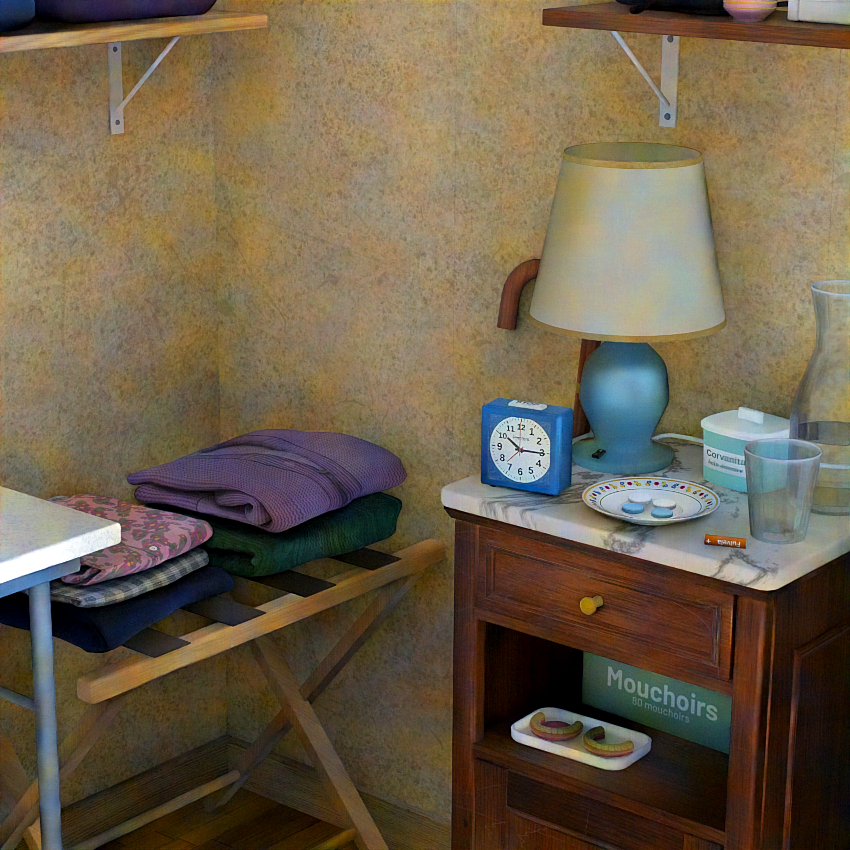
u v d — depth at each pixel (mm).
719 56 2293
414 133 2601
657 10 2214
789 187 2272
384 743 2873
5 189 2569
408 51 2579
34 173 2600
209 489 2547
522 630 2204
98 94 2658
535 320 2245
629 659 2118
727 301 2356
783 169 2272
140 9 2500
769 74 2258
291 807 3009
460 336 2624
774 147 2273
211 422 2935
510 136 2505
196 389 2899
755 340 2343
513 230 2533
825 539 2066
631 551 2067
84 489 2768
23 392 2653
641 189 2158
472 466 2658
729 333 2363
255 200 2808
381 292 2695
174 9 2541
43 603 2045
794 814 2131
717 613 2028
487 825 2298
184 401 2885
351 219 2702
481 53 2506
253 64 2756
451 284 2615
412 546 2640
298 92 2714
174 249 2815
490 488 2220
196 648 2327
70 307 2688
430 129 2583
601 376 2261
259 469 2573
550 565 2157
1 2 2322
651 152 2298
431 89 2568
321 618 2901
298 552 2519
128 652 2891
